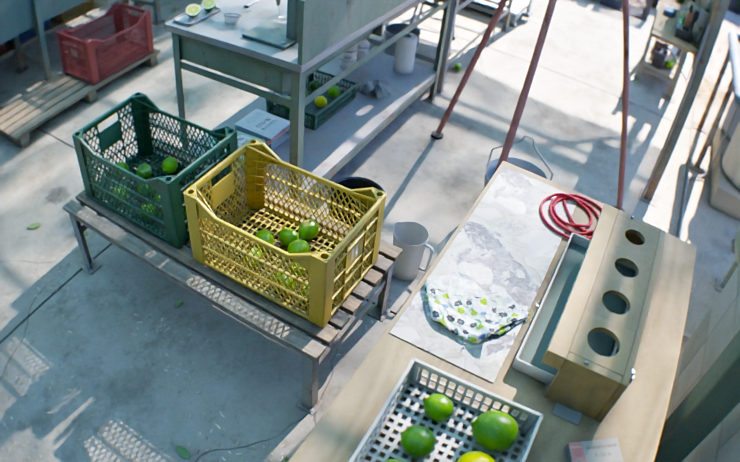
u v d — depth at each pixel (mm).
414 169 3081
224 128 2095
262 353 2188
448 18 3337
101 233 2082
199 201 1807
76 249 2465
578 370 1056
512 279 1376
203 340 2201
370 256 2036
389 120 3097
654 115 3846
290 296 1949
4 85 3463
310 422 1998
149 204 1993
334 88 3097
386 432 1063
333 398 2078
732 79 2837
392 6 2491
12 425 1805
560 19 4946
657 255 1284
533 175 1685
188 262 2012
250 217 2186
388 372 1167
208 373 2098
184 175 1904
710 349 1534
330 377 2142
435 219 2815
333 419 1079
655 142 3573
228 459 1859
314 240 2168
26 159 2897
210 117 3282
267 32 2204
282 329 1849
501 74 3972
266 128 2768
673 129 2790
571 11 5158
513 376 1181
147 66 3685
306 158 2739
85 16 4293
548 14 1996
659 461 1207
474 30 4489
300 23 1944
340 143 2847
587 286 1194
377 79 3337
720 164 3217
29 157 2911
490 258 1420
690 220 3015
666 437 1158
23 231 2508
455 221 2818
